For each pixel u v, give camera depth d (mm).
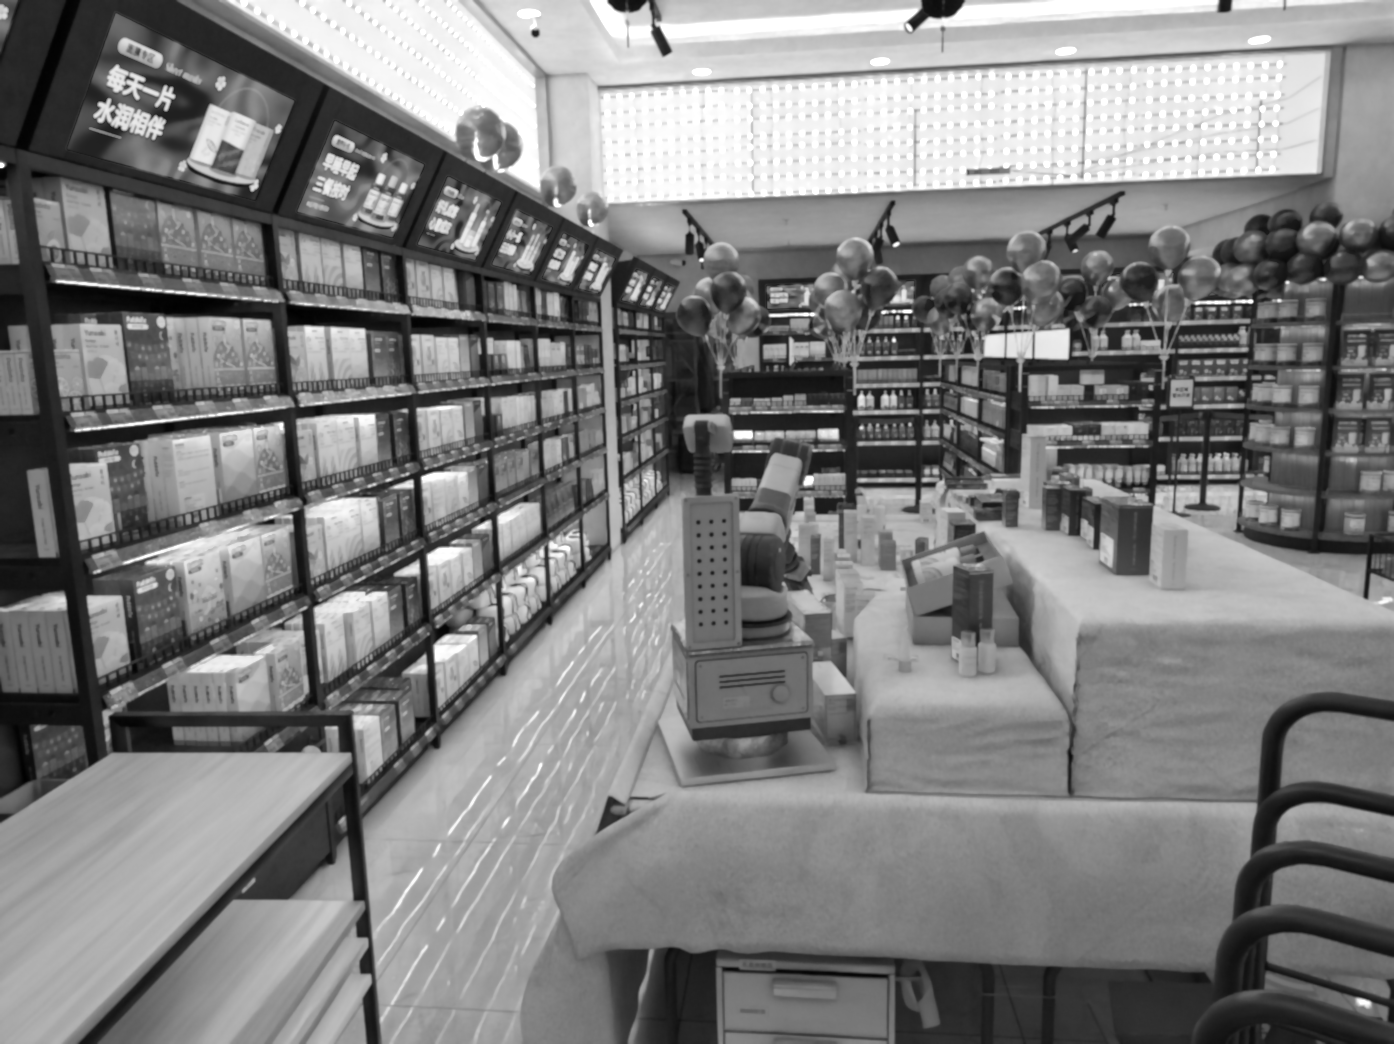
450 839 3186
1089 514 2308
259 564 2685
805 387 6234
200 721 1561
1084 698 1734
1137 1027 2010
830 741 2018
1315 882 1626
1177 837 1653
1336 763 1701
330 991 1474
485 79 5826
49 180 1982
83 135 1970
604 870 1758
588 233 5919
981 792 1777
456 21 5341
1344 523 7046
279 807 1370
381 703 3606
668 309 11230
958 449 8136
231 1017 1321
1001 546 2388
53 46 1820
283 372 2785
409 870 2999
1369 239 6429
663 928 1775
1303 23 6231
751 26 6619
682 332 12877
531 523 5381
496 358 4778
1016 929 1694
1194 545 2298
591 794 3487
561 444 6077
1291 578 1960
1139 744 1737
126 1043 1275
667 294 9979
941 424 9123
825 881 1718
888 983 1813
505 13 5686
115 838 1292
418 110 4793
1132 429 5720
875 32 6478
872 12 6403
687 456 12551
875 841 1706
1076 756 1750
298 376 2900
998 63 6947
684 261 10961
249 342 2644
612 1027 1843
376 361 3437
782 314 10735
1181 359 10688
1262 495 9742
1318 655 1675
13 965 1022
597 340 7233
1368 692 1675
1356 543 6996
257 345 2683
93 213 2070
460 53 5401
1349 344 6817
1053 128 7048
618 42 6873
